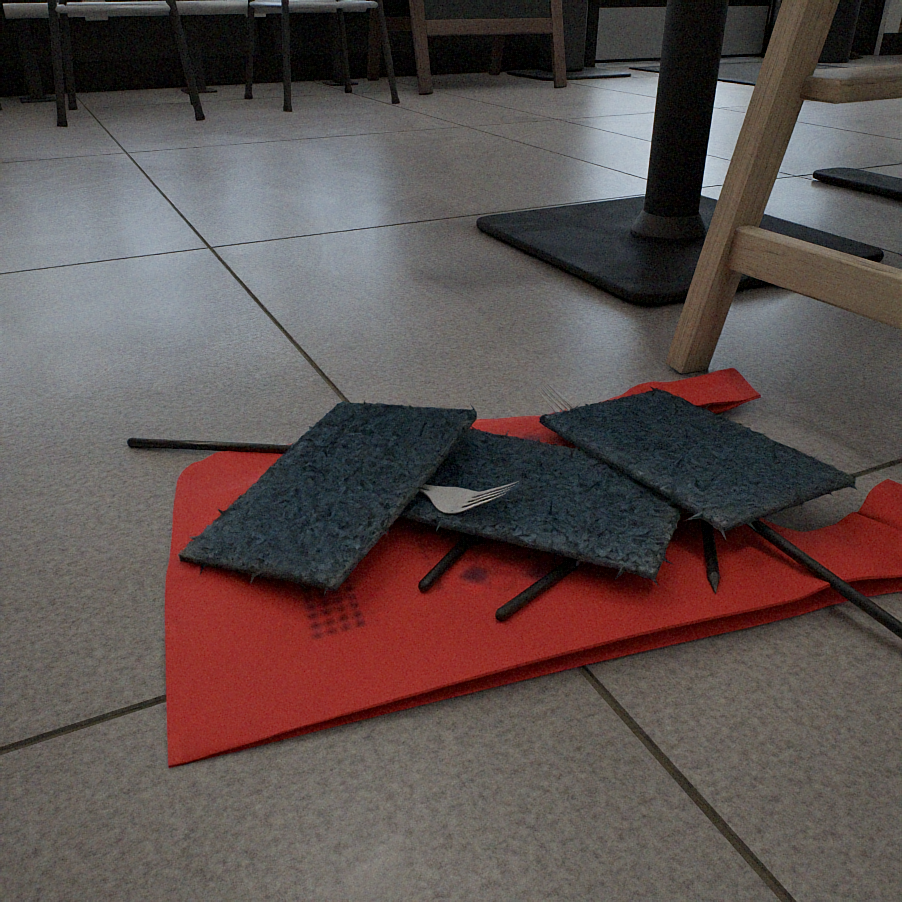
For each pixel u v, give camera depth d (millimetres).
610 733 397
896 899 324
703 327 733
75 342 830
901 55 4172
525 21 2722
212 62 2877
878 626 463
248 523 519
